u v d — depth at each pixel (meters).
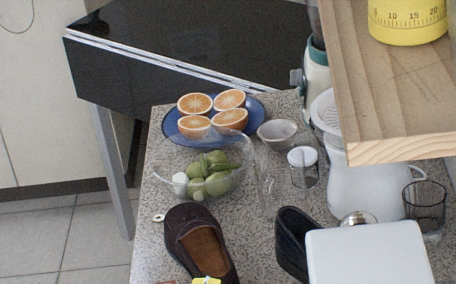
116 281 2.945
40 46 2.983
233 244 1.572
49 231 3.212
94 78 2.702
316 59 1.762
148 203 1.702
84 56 2.680
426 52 0.782
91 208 3.291
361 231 1.057
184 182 1.672
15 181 3.263
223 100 1.901
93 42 2.680
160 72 2.483
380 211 1.526
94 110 2.845
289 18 2.554
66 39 2.696
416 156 0.692
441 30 0.787
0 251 3.155
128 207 3.055
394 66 0.770
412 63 0.770
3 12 2.919
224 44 2.478
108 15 2.732
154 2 2.765
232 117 1.830
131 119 3.481
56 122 3.135
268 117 1.892
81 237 3.159
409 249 1.019
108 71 2.639
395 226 1.057
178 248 1.514
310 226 1.491
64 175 3.250
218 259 1.514
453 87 0.731
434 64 0.764
